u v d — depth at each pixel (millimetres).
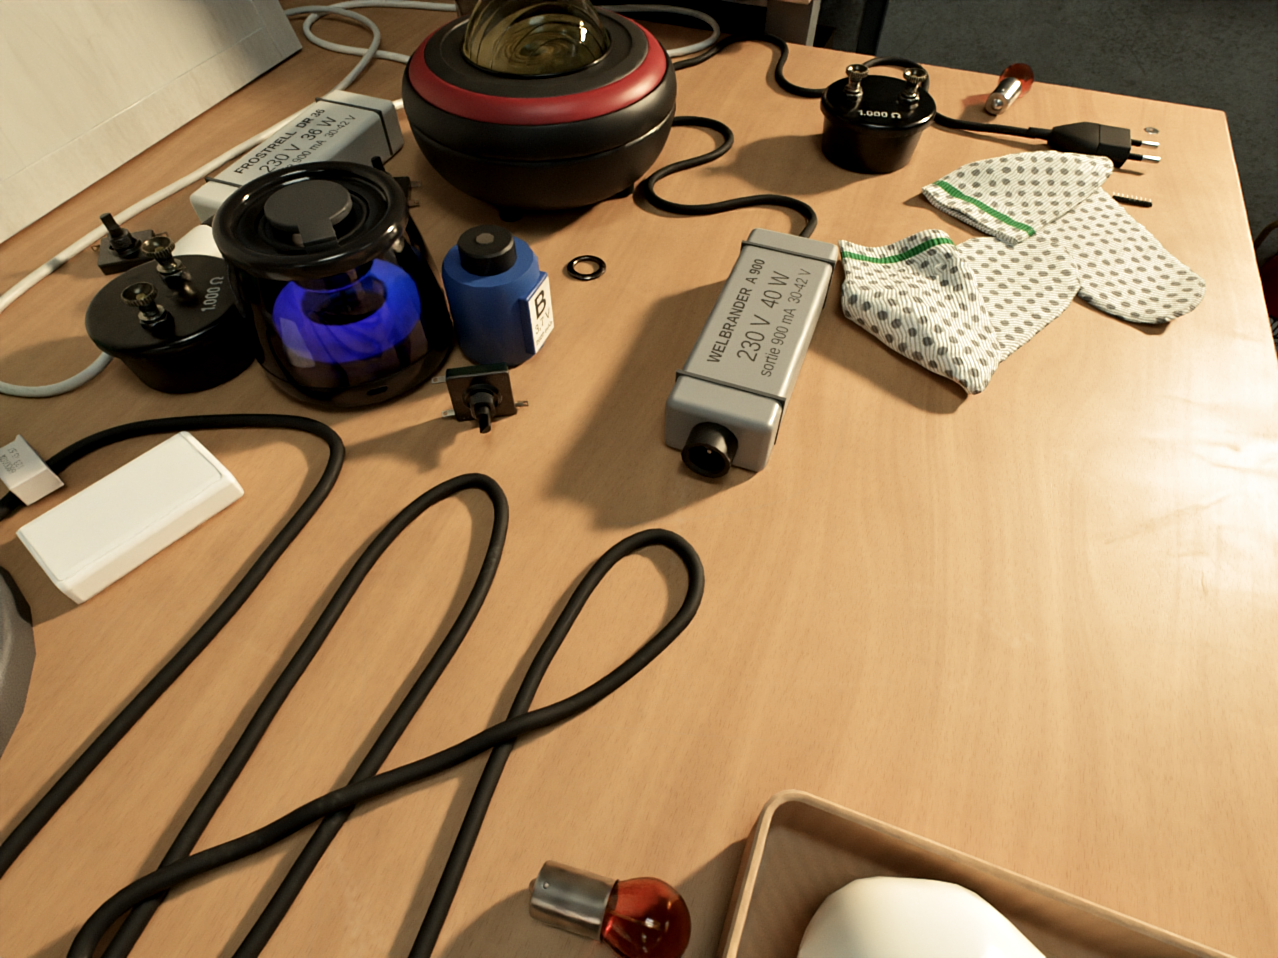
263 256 279
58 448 322
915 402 340
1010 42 1196
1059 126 474
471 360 356
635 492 308
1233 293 388
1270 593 279
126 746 243
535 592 279
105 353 346
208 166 456
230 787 233
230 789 235
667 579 282
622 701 253
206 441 324
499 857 223
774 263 355
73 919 213
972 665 261
